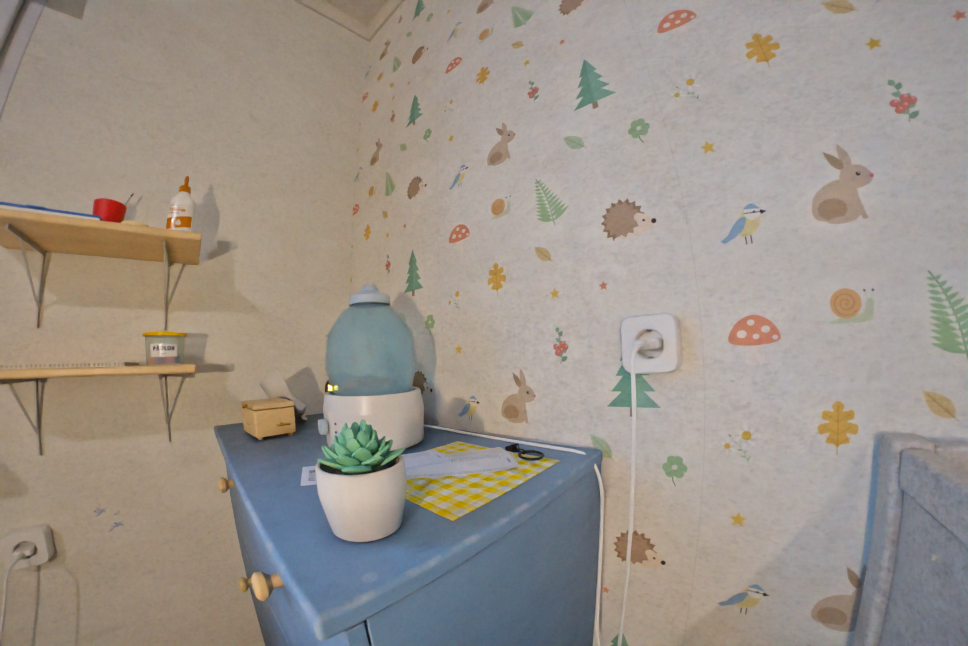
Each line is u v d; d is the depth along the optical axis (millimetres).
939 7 166
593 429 501
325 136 1013
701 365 393
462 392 702
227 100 750
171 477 621
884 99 220
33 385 420
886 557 193
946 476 138
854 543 244
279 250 897
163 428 624
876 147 234
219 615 629
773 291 330
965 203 180
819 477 282
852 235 262
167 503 602
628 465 458
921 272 214
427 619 211
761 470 331
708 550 364
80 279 501
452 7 761
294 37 896
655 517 422
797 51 274
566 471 397
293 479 379
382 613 184
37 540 370
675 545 397
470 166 694
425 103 824
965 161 176
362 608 171
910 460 180
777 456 319
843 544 252
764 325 338
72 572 417
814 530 277
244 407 587
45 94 412
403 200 872
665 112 409
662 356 399
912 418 218
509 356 618
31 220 331
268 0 807
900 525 188
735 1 313
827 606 250
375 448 270
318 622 149
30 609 345
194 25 645
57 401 453
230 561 688
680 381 412
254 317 833
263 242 859
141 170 594
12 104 369
